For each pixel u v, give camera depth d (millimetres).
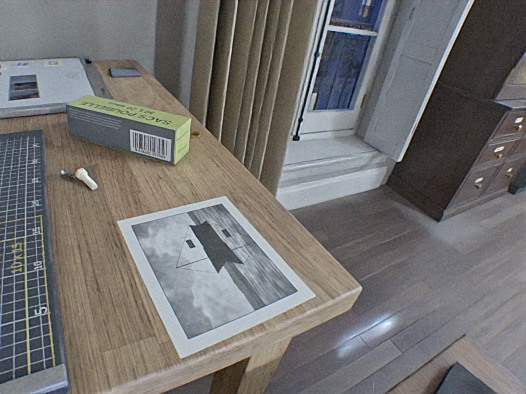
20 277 265
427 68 1582
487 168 1859
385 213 1962
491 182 2059
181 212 393
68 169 441
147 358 238
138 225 364
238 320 277
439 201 1929
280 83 1027
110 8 911
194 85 912
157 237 352
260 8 803
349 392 1025
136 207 391
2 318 231
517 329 1310
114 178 436
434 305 1379
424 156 1974
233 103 954
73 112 494
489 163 1834
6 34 826
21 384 190
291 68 972
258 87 959
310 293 310
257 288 309
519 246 1829
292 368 1084
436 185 1931
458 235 1853
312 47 1583
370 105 2006
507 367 1155
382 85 1896
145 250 334
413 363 1132
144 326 261
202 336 260
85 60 887
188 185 443
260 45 843
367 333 1230
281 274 328
